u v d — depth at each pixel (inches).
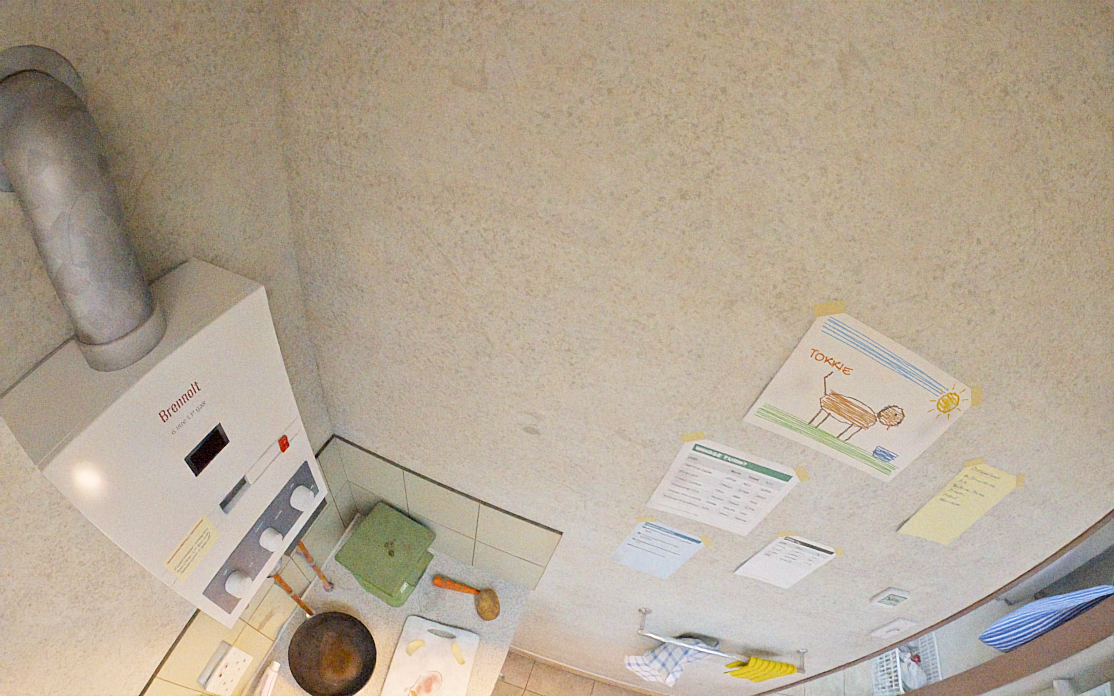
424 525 44.23
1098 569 38.84
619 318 21.92
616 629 49.22
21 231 8.44
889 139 12.71
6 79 5.50
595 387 25.29
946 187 12.77
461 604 44.09
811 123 13.56
